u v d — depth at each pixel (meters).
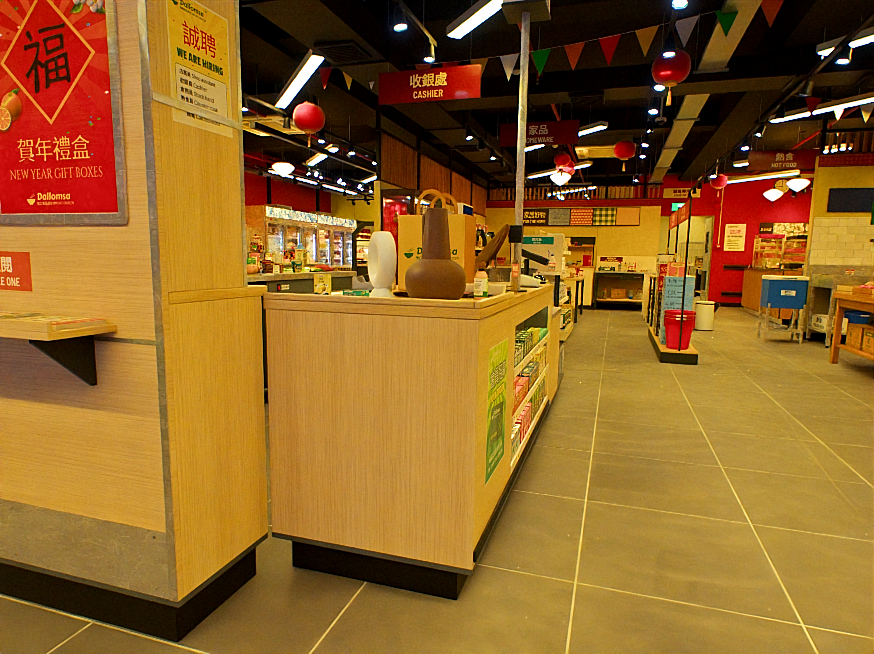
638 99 7.599
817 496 2.349
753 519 2.127
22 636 1.409
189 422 1.376
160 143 1.241
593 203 11.615
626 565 1.788
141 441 1.346
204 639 1.410
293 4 3.569
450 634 1.445
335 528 1.658
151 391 1.317
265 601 1.569
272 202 12.560
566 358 5.578
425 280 1.587
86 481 1.421
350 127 9.426
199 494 1.425
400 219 2.178
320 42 4.193
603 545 1.912
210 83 1.378
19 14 1.292
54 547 1.487
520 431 2.347
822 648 1.417
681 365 5.306
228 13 1.426
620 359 5.575
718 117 7.734
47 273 1.371
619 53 5.937
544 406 3.045
